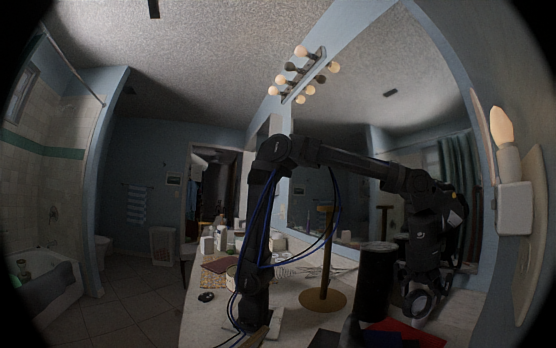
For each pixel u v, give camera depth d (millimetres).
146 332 633
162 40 890
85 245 726
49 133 533
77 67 642
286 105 1262
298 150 292
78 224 715
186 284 1589
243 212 2799
